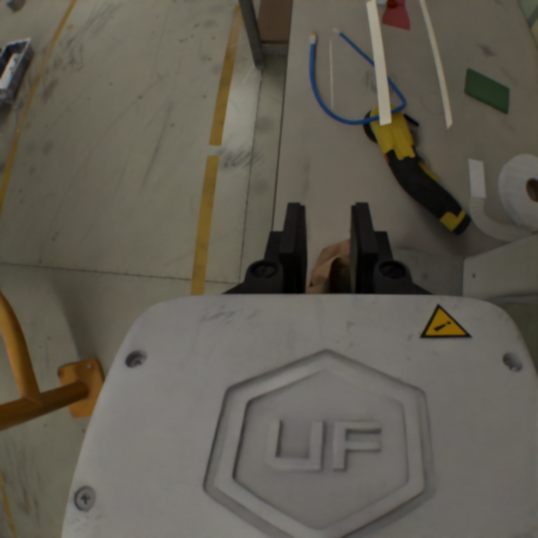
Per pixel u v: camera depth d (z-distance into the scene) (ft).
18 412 2.966
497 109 1.874
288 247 0.422
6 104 5.138
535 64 1.870
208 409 0.219
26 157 4.947
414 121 1.893
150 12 4.945
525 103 1.865
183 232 4.566
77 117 4.888
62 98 4.964
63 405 3.817
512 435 0.177
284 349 0.252
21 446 4.620
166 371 0.248
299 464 0.184
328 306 0.282
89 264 4.669
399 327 0.257
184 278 4.523
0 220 4.915
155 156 4.684
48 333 4.672
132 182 4.689
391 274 0.389
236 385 0.234
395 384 0.223
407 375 0.223
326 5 2.042
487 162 1.872
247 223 4.497
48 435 4.578
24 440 4.619
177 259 4.549
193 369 0.246
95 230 4.695
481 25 1.929
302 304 0.286
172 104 4.725
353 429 0.199
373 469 0.179
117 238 4.651
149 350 0.266
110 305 4.597
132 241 4.626
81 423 4.535
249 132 4.581
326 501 0.168
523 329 1.271
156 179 4.656
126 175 4.707
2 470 4.640
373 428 0.197
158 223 4.607
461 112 1.907
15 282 4.794
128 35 4.939
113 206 4.692
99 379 4.437
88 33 5.055
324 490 0.173
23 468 4.596
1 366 4.738
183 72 4.755
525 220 1.735
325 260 1.855
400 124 1.786
